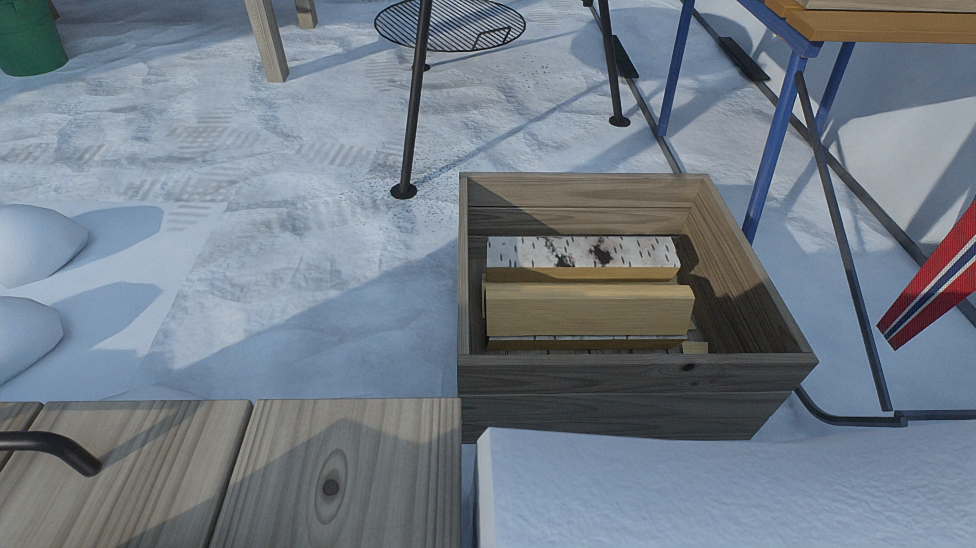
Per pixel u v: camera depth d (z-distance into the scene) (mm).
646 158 1228
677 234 920
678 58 1163
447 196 1098
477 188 834
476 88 1465
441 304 880
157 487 280
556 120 1347
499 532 122
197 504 274
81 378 758
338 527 268
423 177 1146
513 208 867
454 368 788
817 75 1388
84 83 1419
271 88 1430
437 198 1093
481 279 911
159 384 708
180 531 264
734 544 125
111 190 1080
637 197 857
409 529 268
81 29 1689
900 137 1142
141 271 916
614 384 599
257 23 1340
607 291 722
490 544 144
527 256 769
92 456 280
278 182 1117
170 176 1122
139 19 1766
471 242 921
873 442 166
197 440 299
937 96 1083
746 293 703
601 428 679
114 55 1552
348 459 294
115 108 1326
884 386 627
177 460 291
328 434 304
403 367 787
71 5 1841
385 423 310
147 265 928
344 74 1507
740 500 140
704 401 634
